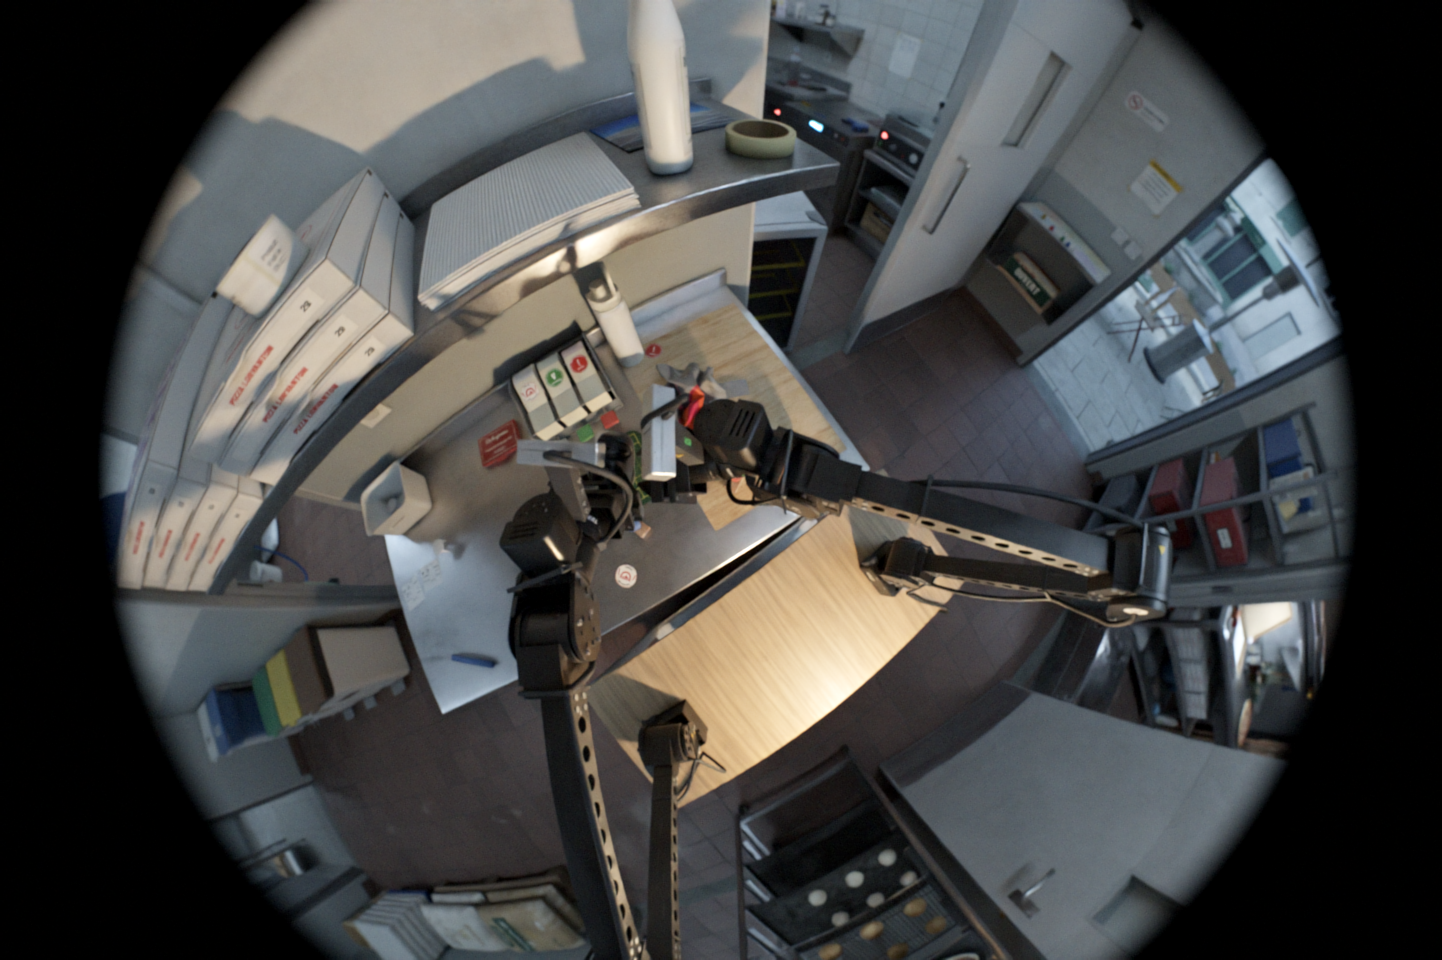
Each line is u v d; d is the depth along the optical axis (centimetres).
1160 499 96.8
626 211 27.1
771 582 69.2
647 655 64.6
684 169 29.0
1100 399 188.7
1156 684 104.2
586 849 15.9
